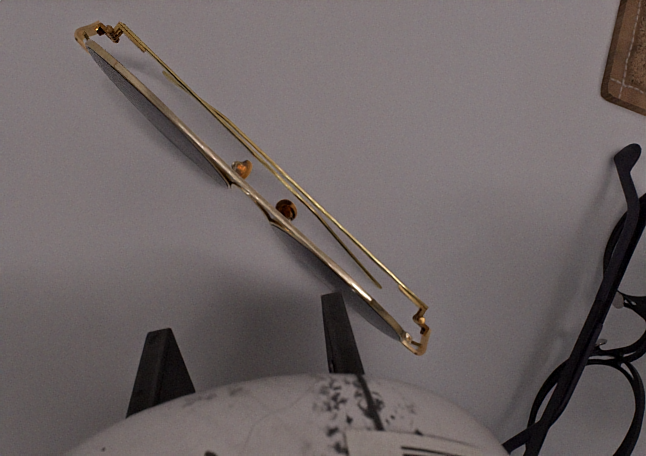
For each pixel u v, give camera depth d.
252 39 0.164
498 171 0.170
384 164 0.166
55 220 0.157
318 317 0.163
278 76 0.164
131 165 0.160
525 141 0.171
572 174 0.172
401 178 0.167
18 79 0.158
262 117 0.164
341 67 0.166
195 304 0.160
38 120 0.158
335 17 0.167
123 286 0.158
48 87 0.158
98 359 0.157
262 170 0.163
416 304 0.135
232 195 0.162
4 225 0.156
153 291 0.159
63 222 0.157
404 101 0.168
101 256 0.158
